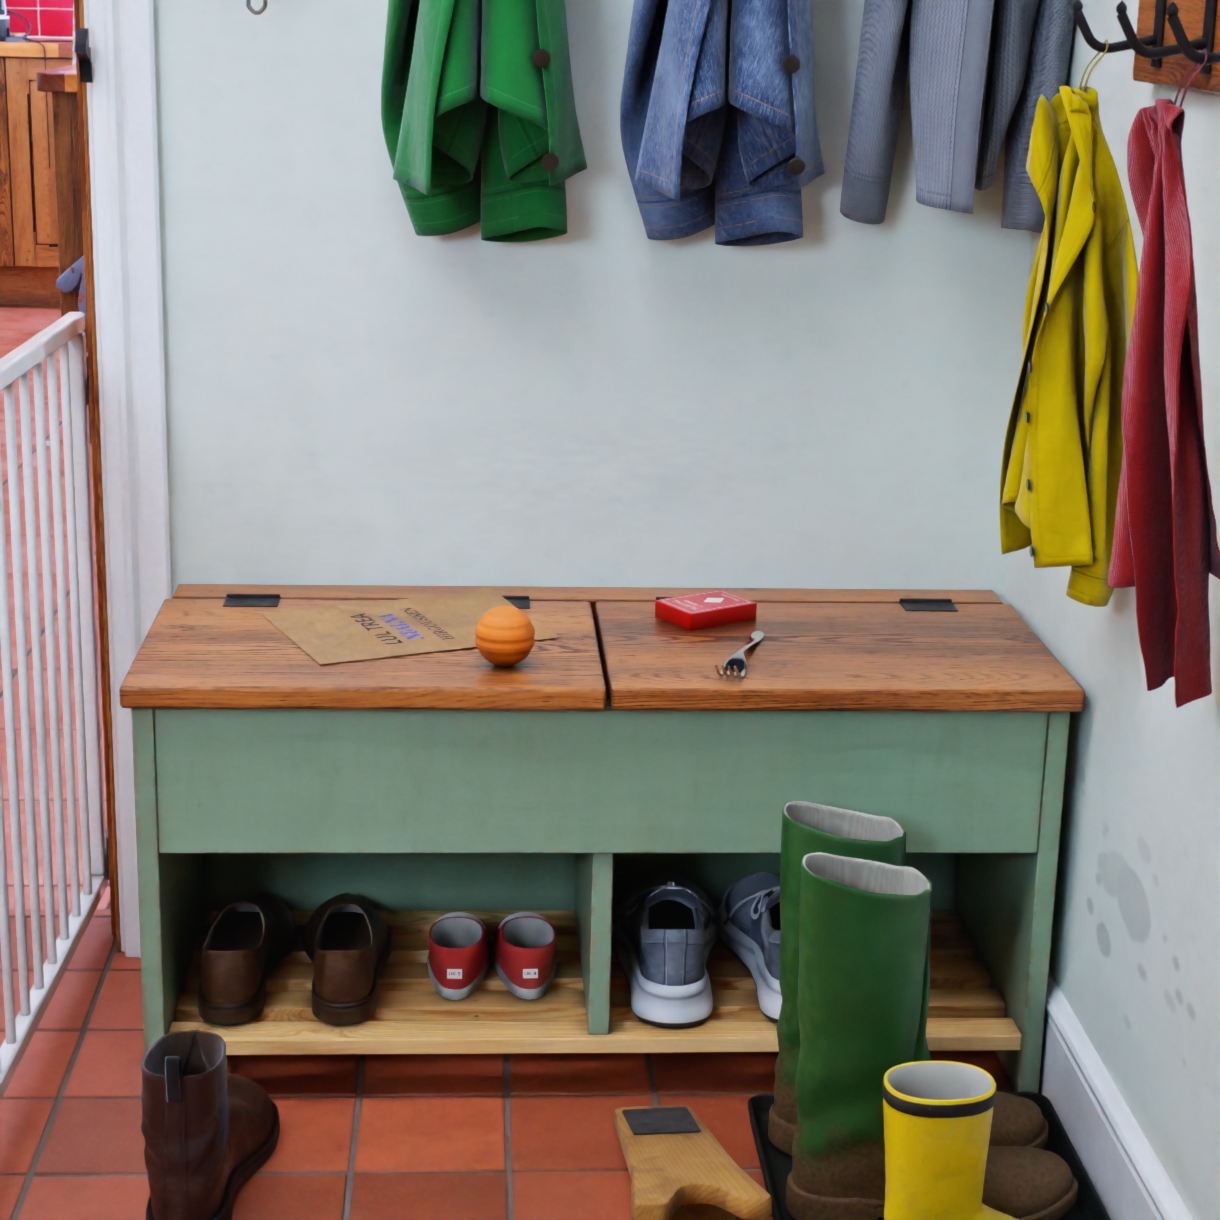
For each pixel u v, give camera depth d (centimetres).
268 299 249.3
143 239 244.9
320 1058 244.4
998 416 257.9
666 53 230.2
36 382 238.0
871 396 256.4
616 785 226.5
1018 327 255.2
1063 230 200.5
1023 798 229.5
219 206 246.2
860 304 253.4
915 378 256.1
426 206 241.2
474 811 226.3
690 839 228.6
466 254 249.2
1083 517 204.0
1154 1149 204.7
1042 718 227.2
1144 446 179.1
